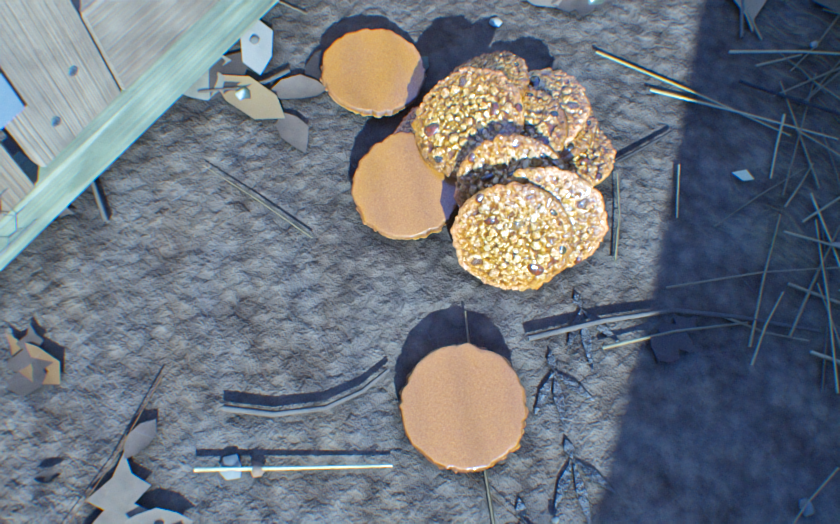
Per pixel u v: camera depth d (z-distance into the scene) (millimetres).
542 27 714
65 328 561
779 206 641
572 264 590
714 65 706
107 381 546
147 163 627
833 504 535
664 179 646
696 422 556
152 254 591
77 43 512
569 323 585
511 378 539
